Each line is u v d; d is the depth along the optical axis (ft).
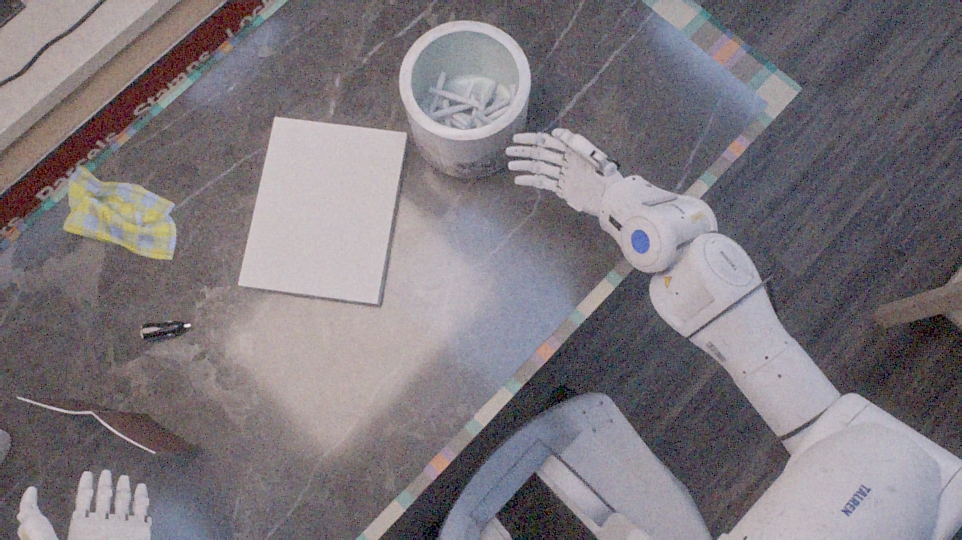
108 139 3.954
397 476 3.288
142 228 3.480
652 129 3.668
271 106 3.724
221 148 3.673
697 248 2.469
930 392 5.948
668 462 5.846
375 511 3.254
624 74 3.741
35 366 3.426
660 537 4.549
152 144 3.684
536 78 3.742
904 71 6.627
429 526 5.394
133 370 3.415
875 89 6.588
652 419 5.927
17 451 3.334
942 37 6.703
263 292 3.496
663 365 6.029
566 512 3.509
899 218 6.300
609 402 4.761
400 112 3.707
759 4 6.806
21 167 3.638
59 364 3.426
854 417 1.625
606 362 6.040
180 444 3.205
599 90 3.722
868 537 1.378
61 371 3.419
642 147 3.646
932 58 6.654
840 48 6.689
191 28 3.838
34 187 3.786
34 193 3.818
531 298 3.472
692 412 5.936
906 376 5.981
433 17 3.833
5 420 3.368
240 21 4.089
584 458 4.667
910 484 1.436
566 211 3.572
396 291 3.489
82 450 3.332
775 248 6.251
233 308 3.479
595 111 3.695
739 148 3.649
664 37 3.788
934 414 5.907
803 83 6.610
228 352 3.430
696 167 3.617
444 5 3.848
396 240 3.548
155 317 3.474
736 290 2.419
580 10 3.831
